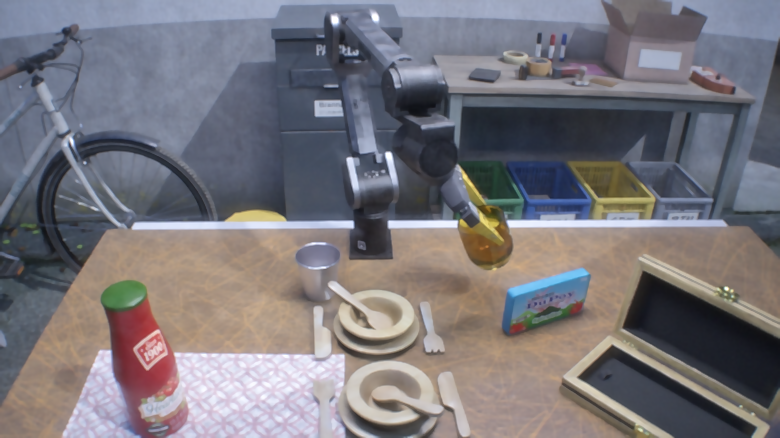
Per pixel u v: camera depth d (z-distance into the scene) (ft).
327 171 7.617
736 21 8.416
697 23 7.181
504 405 2.625
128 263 3.484
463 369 2.819
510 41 8.402
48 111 6.191
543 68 7.517
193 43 8.028
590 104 7.431
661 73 7.650
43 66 5.525
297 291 3.308
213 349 2.882
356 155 3.433
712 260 3.661
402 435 2.407
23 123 8.331
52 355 2.769
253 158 9.016
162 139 8.717
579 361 2.871
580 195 8.499
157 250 3.615
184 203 9.302
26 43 7.716
